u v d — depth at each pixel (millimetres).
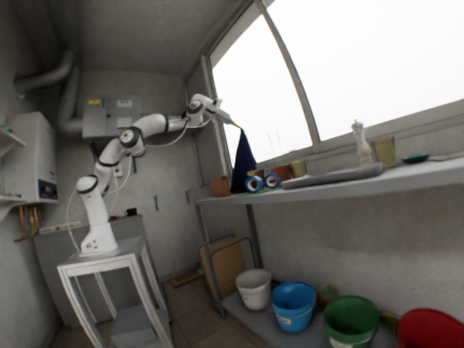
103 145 1196
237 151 905
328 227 733
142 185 1579
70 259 514
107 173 701
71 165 1161
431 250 331
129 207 1471
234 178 907
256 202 524
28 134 627
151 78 1739
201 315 962
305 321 552
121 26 941
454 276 245
